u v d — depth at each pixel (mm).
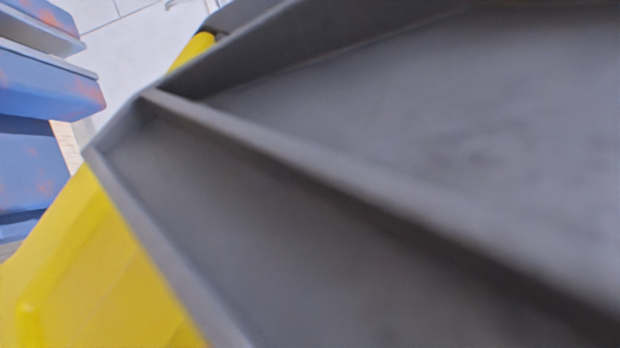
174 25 1530
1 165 198
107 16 1552
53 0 1568
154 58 1547
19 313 52
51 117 237
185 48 56
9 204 194
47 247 55
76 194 57
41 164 224
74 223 54
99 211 54
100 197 54
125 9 1543
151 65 1550
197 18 1519
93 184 55
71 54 259
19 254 59
